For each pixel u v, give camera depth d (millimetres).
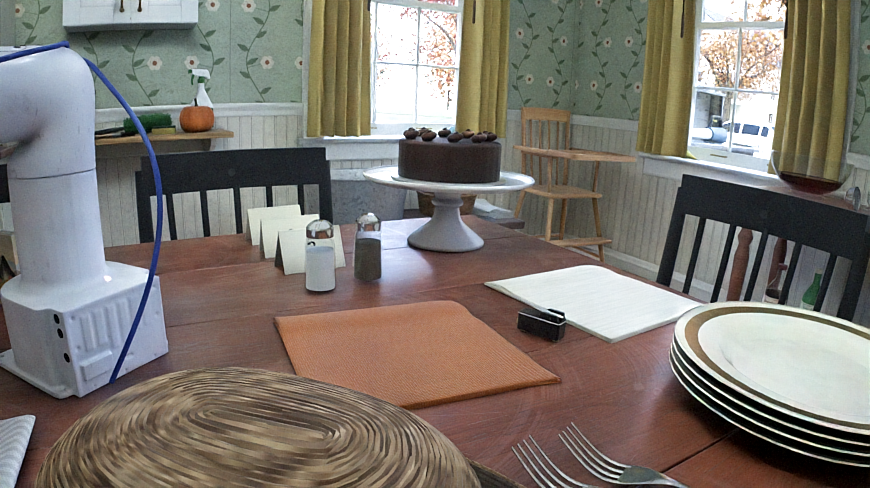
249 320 571
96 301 402
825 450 319
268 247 797
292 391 192
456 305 620
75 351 389
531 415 414
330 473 147
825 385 392
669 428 394
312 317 569
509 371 474
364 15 2489
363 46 2539
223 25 2257
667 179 2789
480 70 2763
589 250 3373
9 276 550
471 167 806
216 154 1010
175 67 2216
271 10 2336
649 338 561
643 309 634
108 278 450
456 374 467
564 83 3253
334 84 2433
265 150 1054
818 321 491
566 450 369
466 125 2890
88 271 430
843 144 1884
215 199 2483
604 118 3099
